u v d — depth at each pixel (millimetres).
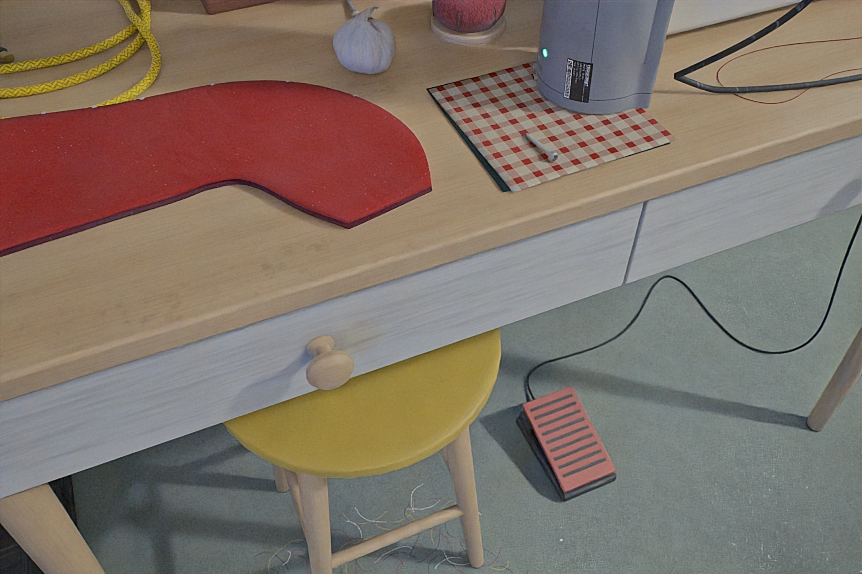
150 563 1114
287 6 724
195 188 536
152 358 487
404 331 574
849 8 715
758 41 676
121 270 490
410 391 775
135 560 1118
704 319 1422
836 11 711
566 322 1419
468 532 1027
